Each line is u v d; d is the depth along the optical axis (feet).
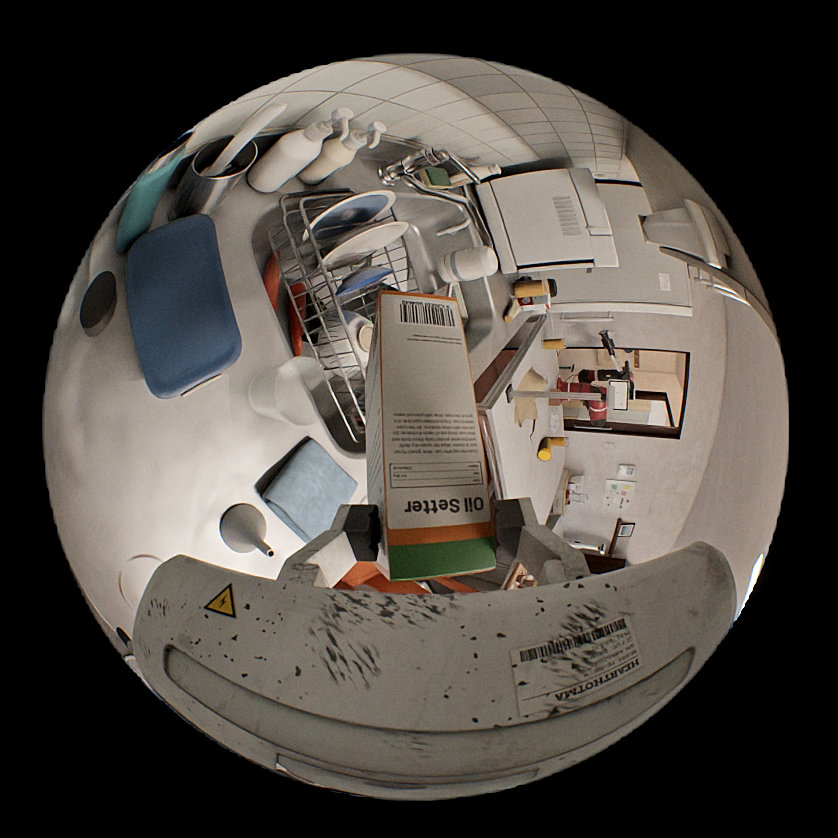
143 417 0.753
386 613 0.204
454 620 0.193
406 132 1.181
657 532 9.111
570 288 4.014
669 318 5.460
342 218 1.288
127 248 0.483
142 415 0.748
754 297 0.237
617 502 9.661
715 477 5.471
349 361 1.557
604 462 9.219
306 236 1.198
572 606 0.181
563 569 0.242
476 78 0.437
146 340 0.614
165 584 0.205
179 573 0.225
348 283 1.350
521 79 0.322
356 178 1.397
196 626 0.170
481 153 1.799
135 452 0.725
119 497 0.648
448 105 0.829
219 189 0.580
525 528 0.305
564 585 0.204
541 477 6.080
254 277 1.065
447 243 2.807
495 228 2.770
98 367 0.545
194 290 0.723
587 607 0.176
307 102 0.501
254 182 0.871
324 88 0.407
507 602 0.201
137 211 0.313
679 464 7.289
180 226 0.591
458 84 0.540
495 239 2.857
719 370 4.934
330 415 2.198
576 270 3.775
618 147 1.014
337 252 1.339
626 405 5.956
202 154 0.414
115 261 0.466
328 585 0.292
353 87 0.475
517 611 0.190
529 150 1.694
